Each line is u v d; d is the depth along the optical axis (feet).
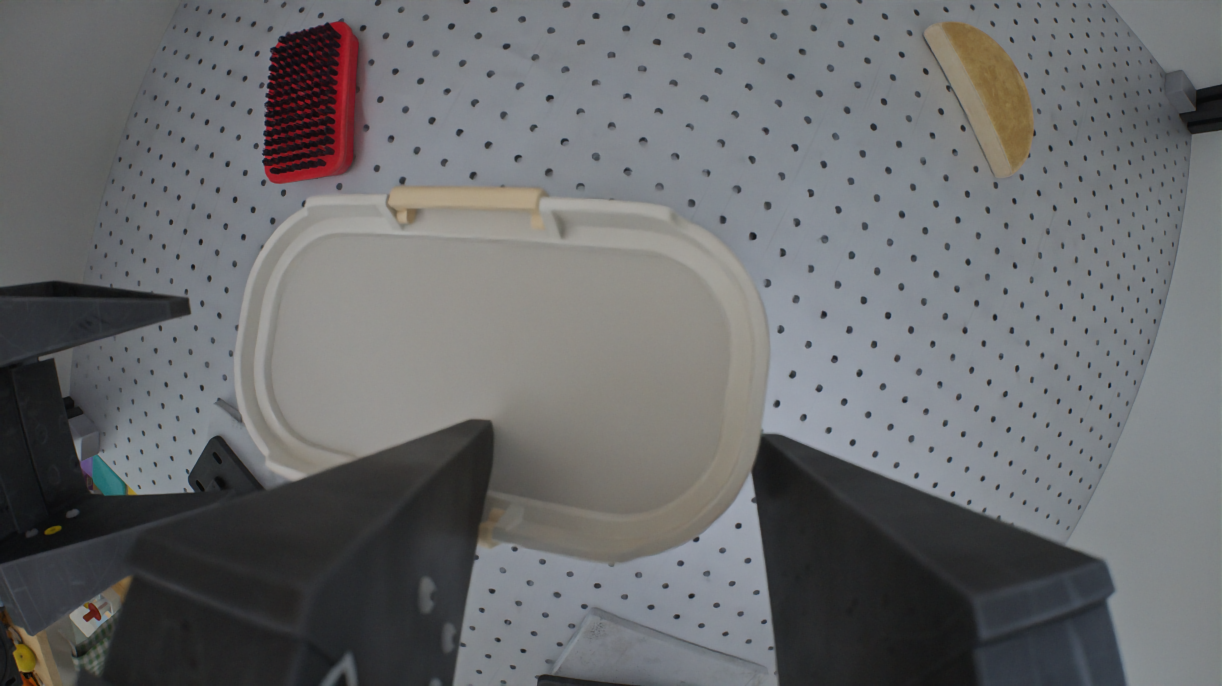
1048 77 1.198
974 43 1.120
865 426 1.364
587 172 1.311
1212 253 1.016
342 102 1.221
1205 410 0.929
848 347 1.340
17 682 0.331
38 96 0.855
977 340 1.321
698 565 1.432
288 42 1.199
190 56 1.295
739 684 1.433
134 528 0.362
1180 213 1.208
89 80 1.049
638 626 1.450
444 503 0.298
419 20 1.271
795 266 1.320
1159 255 1.240
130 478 1.503
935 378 1.340
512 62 1.281
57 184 1.106
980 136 1.225
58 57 0.862
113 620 2.663
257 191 1.346
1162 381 1.186
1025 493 1.373
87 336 0.341
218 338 1.407
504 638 1.490
